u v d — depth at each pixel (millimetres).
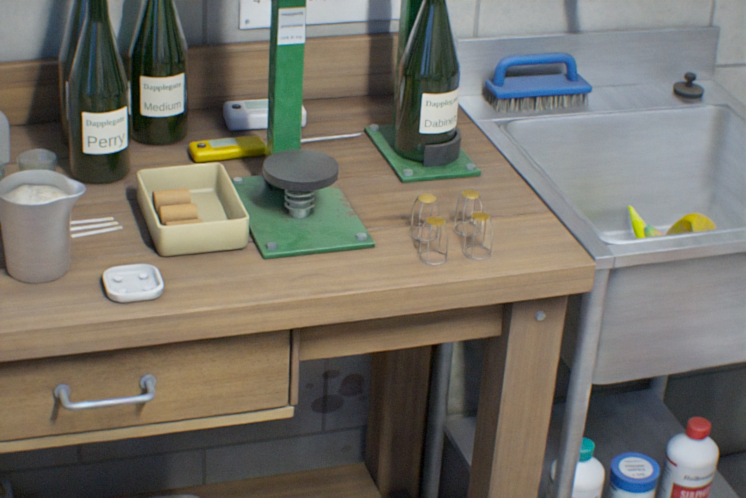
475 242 1992
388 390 2589
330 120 2310
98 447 2605
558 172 2467
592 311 2064
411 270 1918
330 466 2784
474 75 2459
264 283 1871
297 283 1875
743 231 2104
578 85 2440
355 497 2647
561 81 2451
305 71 2346
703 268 2122
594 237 2064
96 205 2028
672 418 2808
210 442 2673
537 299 1997
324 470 2711
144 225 1986
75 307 1796
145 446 2635
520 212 2074
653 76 2566
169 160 2161
